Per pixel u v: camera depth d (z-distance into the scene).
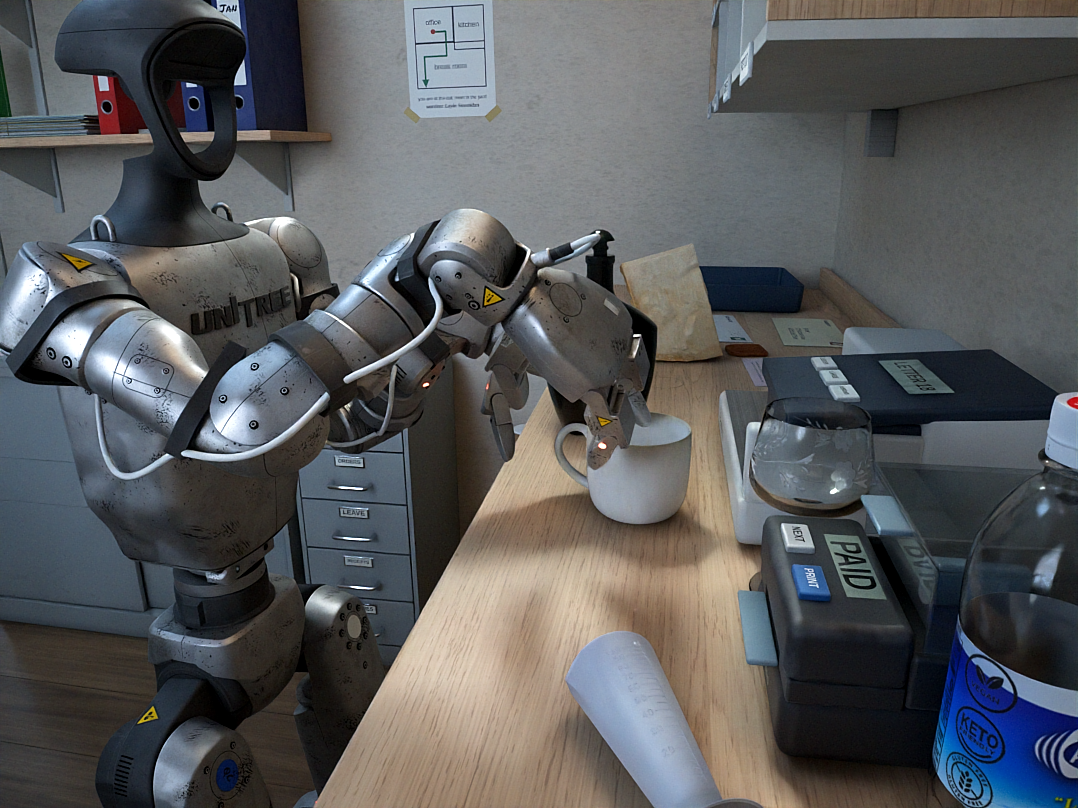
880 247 1.381
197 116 1.629
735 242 1.811
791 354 1.221
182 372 0.486
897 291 1.266
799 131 1.718
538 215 1.868
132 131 1.707
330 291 0.796
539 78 1.776
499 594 0.565
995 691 0.298
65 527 1.921
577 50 1.745
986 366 0.654
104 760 0.660
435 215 1.909
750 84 0.817
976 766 0.309
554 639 0.512
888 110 1.293
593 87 1.763
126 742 0.661
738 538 0.622
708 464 0.796
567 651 0.500
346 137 1.889
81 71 0.600
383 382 0.511
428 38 1.788
